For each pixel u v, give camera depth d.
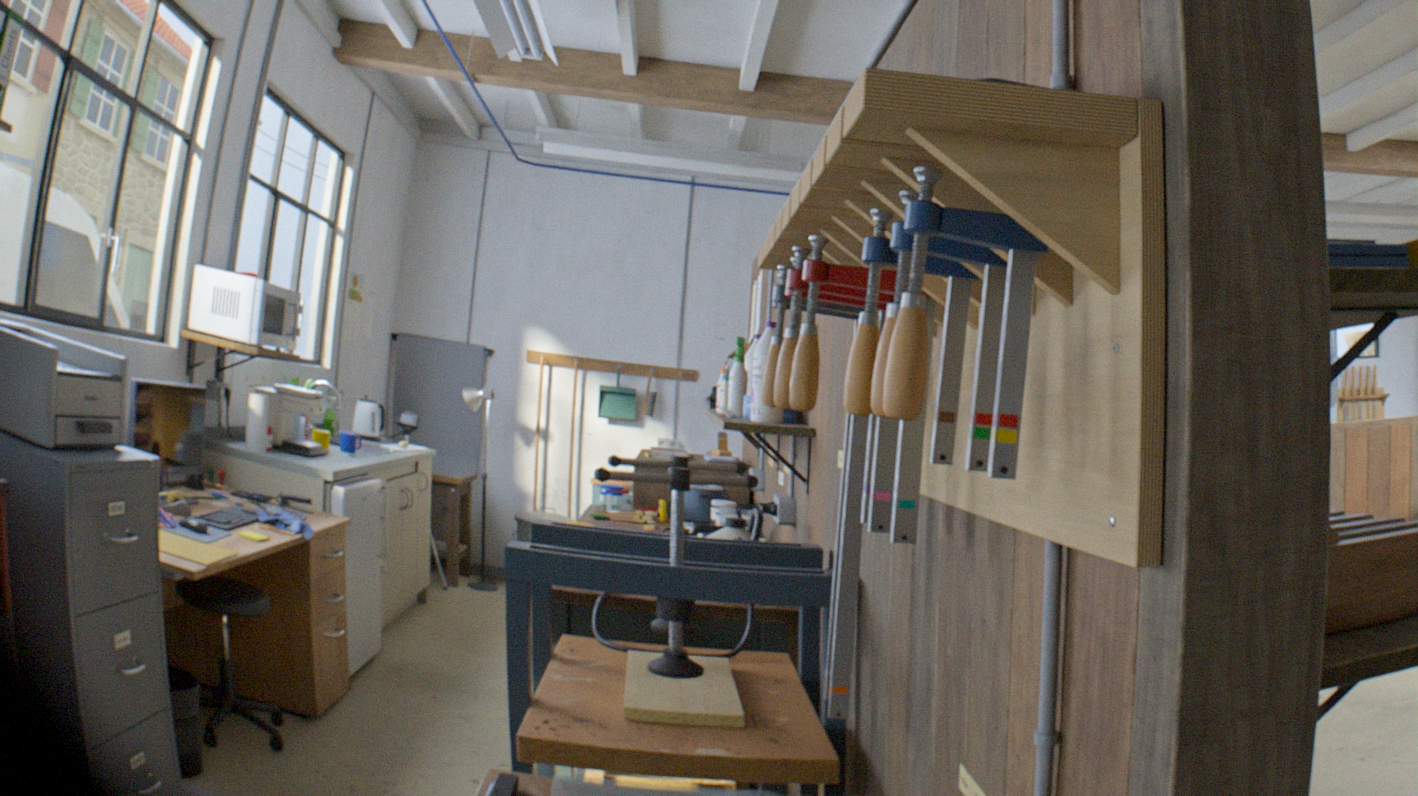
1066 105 0.726
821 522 2.084
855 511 1.247
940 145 0.727
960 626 1.041
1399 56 4.550
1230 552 0.616
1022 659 0.846
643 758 1.242
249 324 2.911
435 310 5.848
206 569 1.733
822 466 2.142
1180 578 0.606
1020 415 0.730
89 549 1.297
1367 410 7.347
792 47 4.676
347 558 2.966
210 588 2.103
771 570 1.606
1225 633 0.595
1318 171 0.731
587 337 6.088
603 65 4.793
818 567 1.881
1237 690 0.582
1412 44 4.398
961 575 1.066
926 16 1.609
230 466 2.873
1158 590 0.631
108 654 1.258
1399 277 0.756
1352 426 4.769
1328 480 0.652
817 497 2.173
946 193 0.814
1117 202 0.749
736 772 1.273
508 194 6.239
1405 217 6.839
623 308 6.217
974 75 1.285
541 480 5.687
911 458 1.037
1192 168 0.703
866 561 1.578
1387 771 2.618
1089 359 0.762
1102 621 0.704
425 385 5.614
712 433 6.105
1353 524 0.880
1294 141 0.733
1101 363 0.739
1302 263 0.702
